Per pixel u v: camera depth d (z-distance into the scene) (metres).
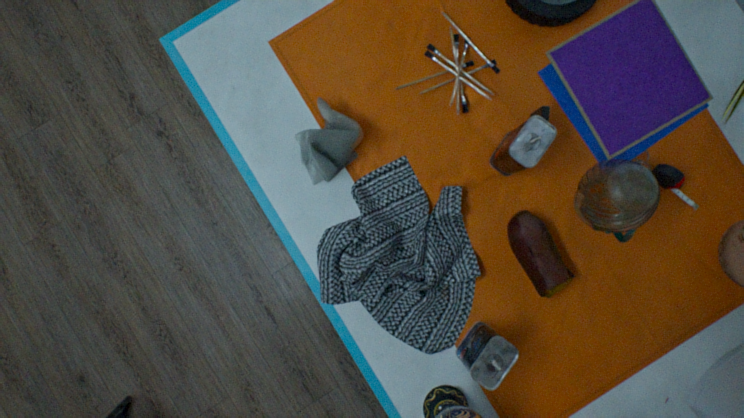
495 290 0.757
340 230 0.739
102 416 1.631
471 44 0.760
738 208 0.762
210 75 0.770
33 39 1.679
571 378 0.752
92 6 1.684
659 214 0.762
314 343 1.641
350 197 0.763
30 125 1.668
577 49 0.767
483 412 0.751
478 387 0.752
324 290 0.746
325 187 0.764
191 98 1.672
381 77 0.769
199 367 1.638
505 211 0.762
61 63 1.676
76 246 1.652
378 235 0.710
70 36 1.680
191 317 1.644
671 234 0.760
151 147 1.665
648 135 0.762
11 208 1.657
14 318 1.643
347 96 0.768
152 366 1.638
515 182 0.763
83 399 1.633
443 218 0.739
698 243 0.760
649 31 0.768
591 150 0.763
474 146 0.765
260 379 1.636
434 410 0.727
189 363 1.638
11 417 1.631
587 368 0.753
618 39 0.767
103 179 1.661
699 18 0.775
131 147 1.665
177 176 1.662
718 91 0.770
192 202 1.659
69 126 1.668
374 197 0.759
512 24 0.773
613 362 0.753
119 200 1.659
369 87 0.769
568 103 0.766
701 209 0.762
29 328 1.642
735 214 0.762
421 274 0.742
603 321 0.755
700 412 0.720
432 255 0.716
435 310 0.749
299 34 0.772
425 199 0.754
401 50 0.771
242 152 0.766
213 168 1.663
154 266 1.650
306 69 0.770
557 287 0.708
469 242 0.758
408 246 0.756
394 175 0.762
